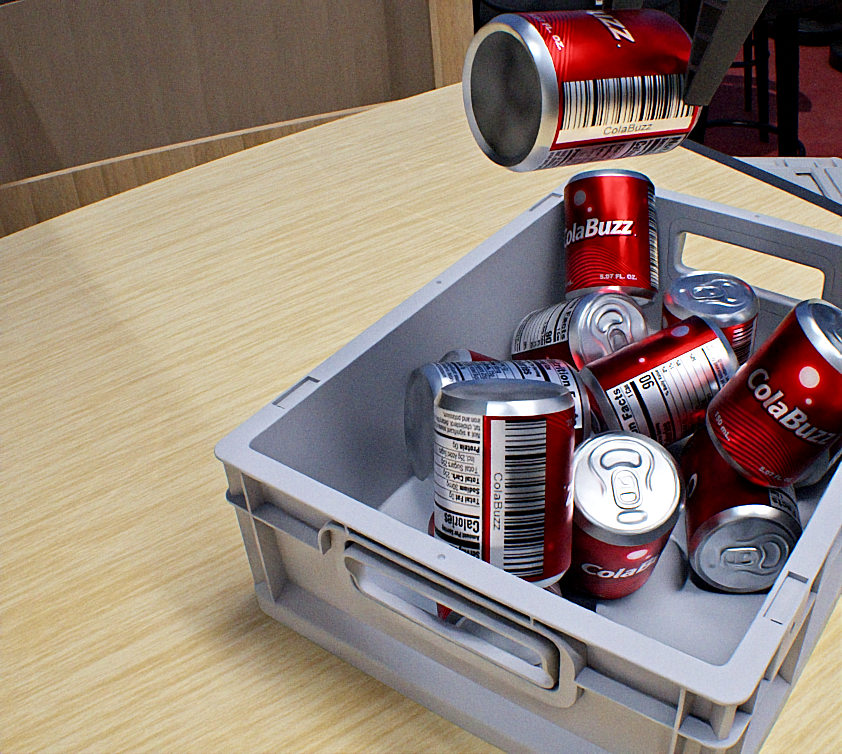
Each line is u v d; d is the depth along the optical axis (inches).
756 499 20.68
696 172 40.52
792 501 21.20
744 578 21.54
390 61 87.30
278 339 32.39
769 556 21.04
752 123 100.94
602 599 22.10
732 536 20.85
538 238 27.99
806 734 18.77
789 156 90.98
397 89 87.16
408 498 25.57
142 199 42.65
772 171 85.51
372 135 46.22
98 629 22.67
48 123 81.79
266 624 22.56
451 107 48.50
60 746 19.90
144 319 34.18
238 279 35.90
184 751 19.75
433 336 25.05
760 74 119.25
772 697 18.73
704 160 41.48
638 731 16.96
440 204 39.56
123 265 37.67
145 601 23.36
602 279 26.38
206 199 41.93
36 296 36.33
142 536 25.24
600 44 15.30
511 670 18.00
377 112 48.72
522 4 71.55
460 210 38.98
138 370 31.59
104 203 42.75
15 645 22.33
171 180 44.05
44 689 21.21
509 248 26.84
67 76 80.08
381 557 18.73
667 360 22.98
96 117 82.87
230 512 25.79
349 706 20.52
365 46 86.56
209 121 86.23
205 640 22.26
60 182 61.85
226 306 34.40
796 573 16.30
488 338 27.30
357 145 45.35
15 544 25.24
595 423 24.41
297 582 22.09
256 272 36.21
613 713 17.13
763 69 118.53
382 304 33.65
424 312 24.41
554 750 18.35
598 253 26.50
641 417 22.79
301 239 38.04
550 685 17.47
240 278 35.95
